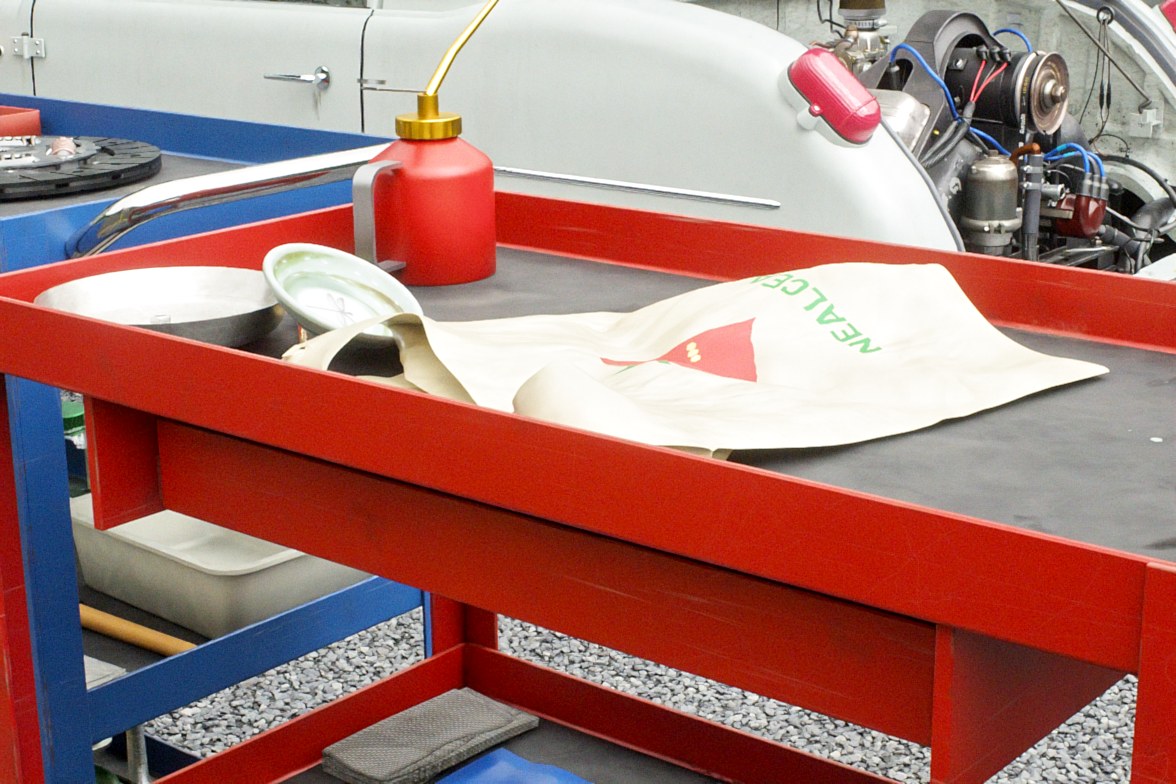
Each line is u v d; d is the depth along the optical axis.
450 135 1.268
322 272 1.140
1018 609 0.702
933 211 2.725
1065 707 0.827
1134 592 0.671
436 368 1.023
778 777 1.338
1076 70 3.622
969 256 1.157
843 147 2.689
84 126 1.906
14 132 1.899
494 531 0.922
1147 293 1.090
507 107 3.038
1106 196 3.168
